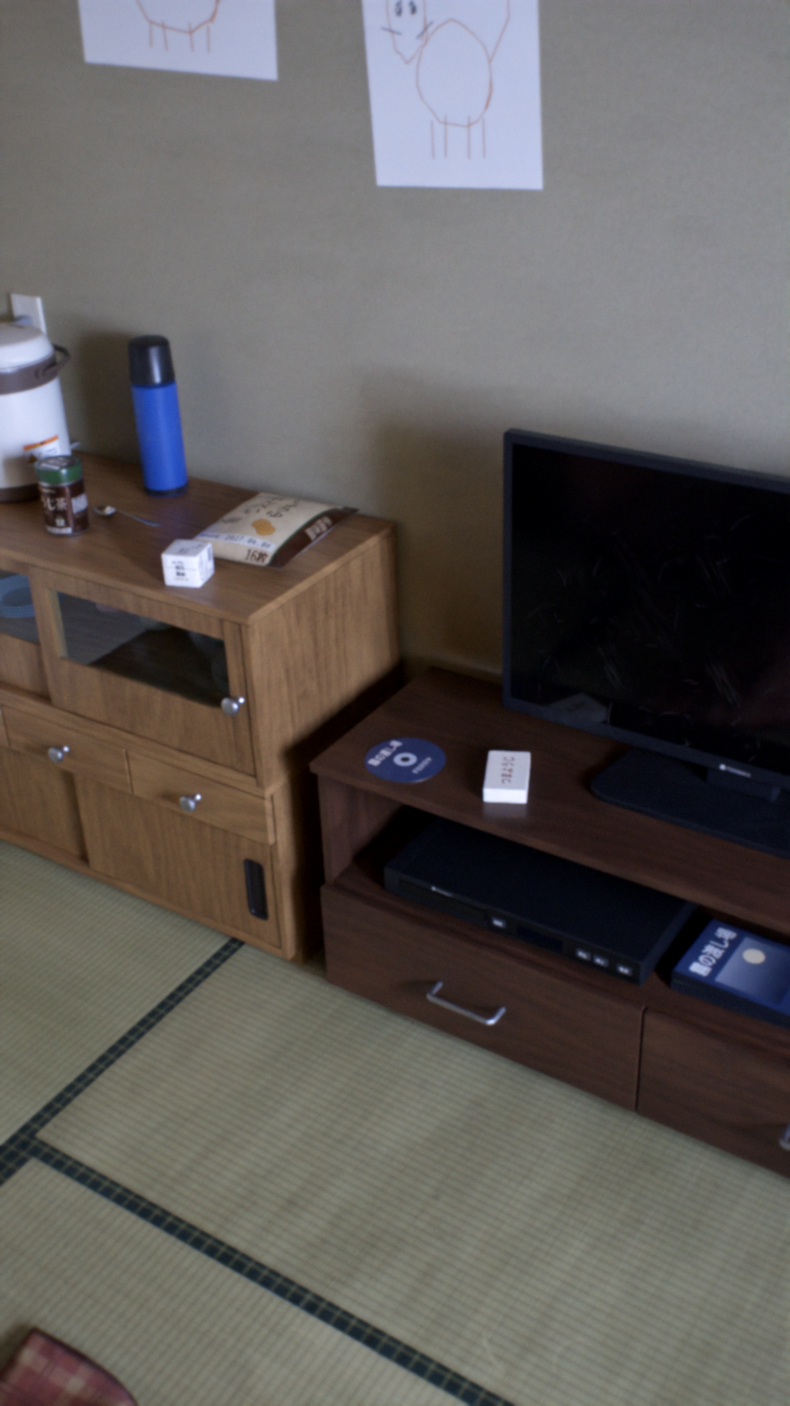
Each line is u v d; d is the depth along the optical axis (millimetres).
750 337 1830
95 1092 2164
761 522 1718
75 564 2179
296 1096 2143
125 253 2353
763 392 1853
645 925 1989
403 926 2119
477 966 2068
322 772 2064
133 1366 1760
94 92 2237
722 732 1886
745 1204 1944
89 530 2294
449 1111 2108
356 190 2055
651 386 1937
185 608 2074
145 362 2287
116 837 2467
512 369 2046
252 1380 1738
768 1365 1734
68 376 2561
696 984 1926
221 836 2300
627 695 1945
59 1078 2192
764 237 1762
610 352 1948
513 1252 1888
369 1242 1909
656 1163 2011
